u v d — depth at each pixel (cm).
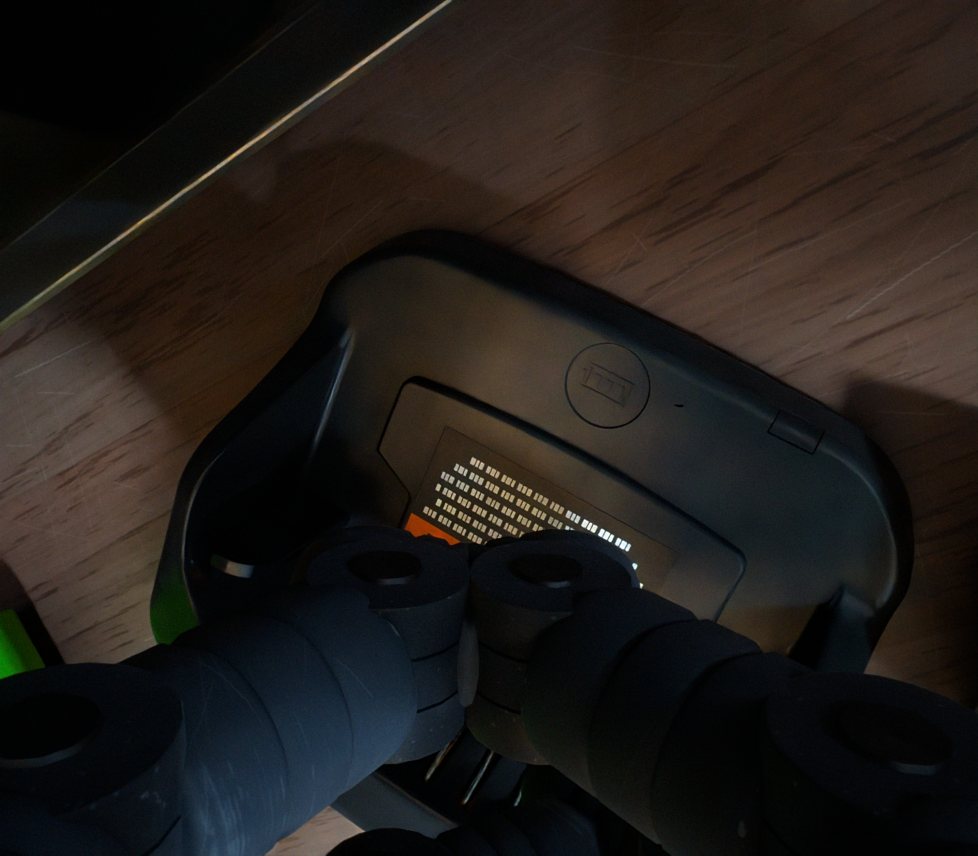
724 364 15.7
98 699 6.0
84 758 5.4
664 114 16.1
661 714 6.6
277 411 16.6
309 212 19.3
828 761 5.6
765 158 15.6
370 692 7.1
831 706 6.2
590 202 17.0
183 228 20.7
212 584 16.5
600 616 7.5
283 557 16.4
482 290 16.5
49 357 23.1
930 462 15.6
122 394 22.4
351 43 10.9
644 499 15.9
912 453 15.7
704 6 15.5
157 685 6.1
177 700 6.0
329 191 19.0
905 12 14.4
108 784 5.1
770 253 15.9
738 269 16.2
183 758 5.8
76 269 14.0
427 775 14.9
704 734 6.3
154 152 11.3
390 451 17.7
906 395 15.5
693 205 16.3
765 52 15.3
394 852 9.7
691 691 6.6
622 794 6.8
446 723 8.2
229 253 20.3
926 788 5.4
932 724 6.0
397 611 7.6
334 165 18.9
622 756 6.7
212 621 7.3
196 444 21.8
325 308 17.9
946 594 16.0
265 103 11.4
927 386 15.4
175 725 5.7
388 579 8.0
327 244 19.3
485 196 17.7
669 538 15.8
